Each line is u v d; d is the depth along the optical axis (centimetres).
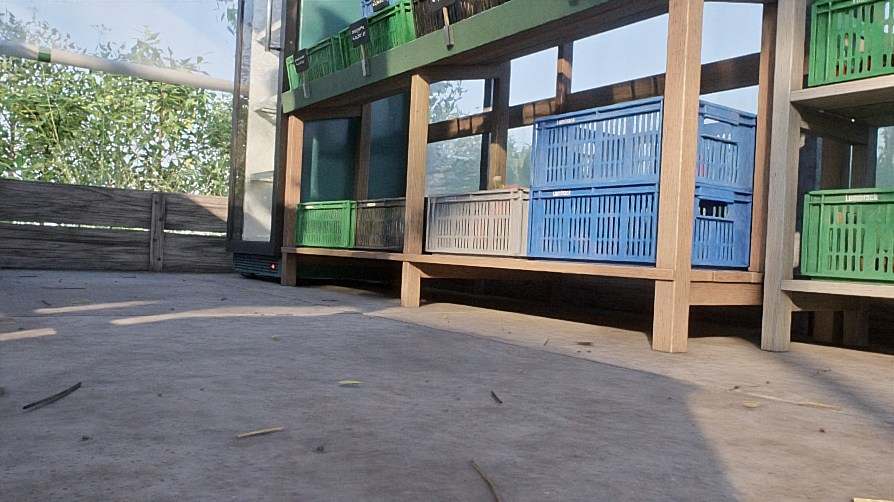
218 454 53.7
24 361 88.2
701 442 64.5
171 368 88.4
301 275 285.3
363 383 84.7
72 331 117.6
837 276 130.3
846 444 66.4
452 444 59.7
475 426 66.3
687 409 78.8
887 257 124.4
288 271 275.4
